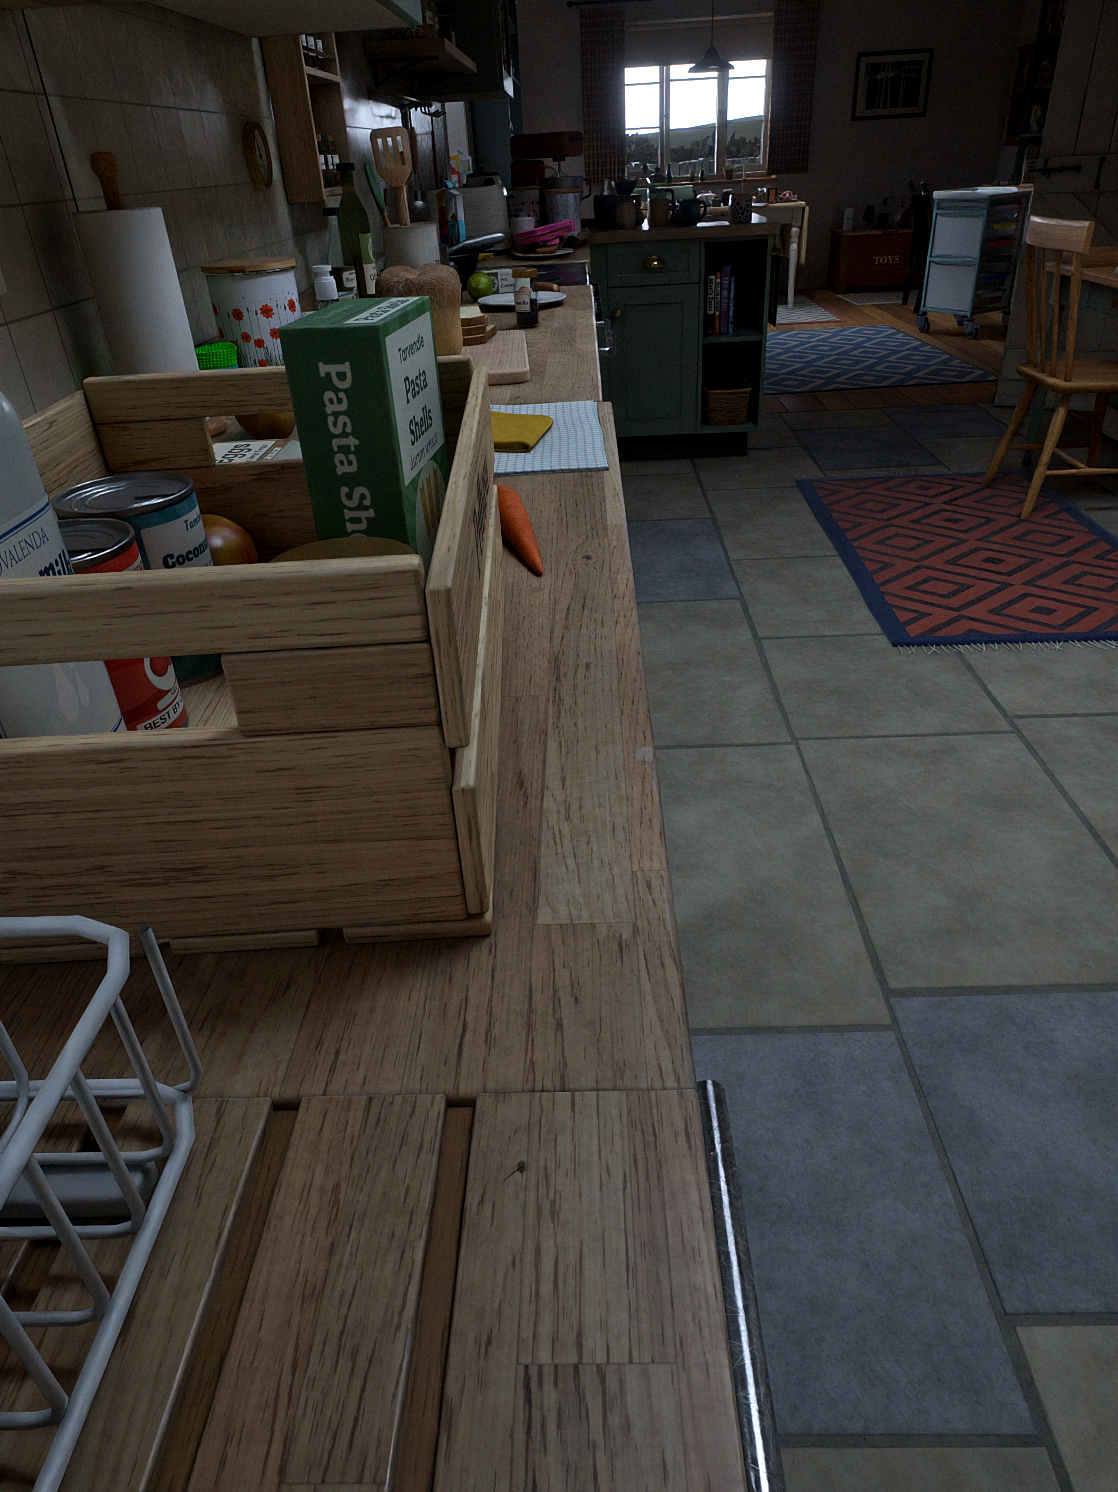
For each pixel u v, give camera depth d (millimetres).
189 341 1111
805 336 6685
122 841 357
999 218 6126
